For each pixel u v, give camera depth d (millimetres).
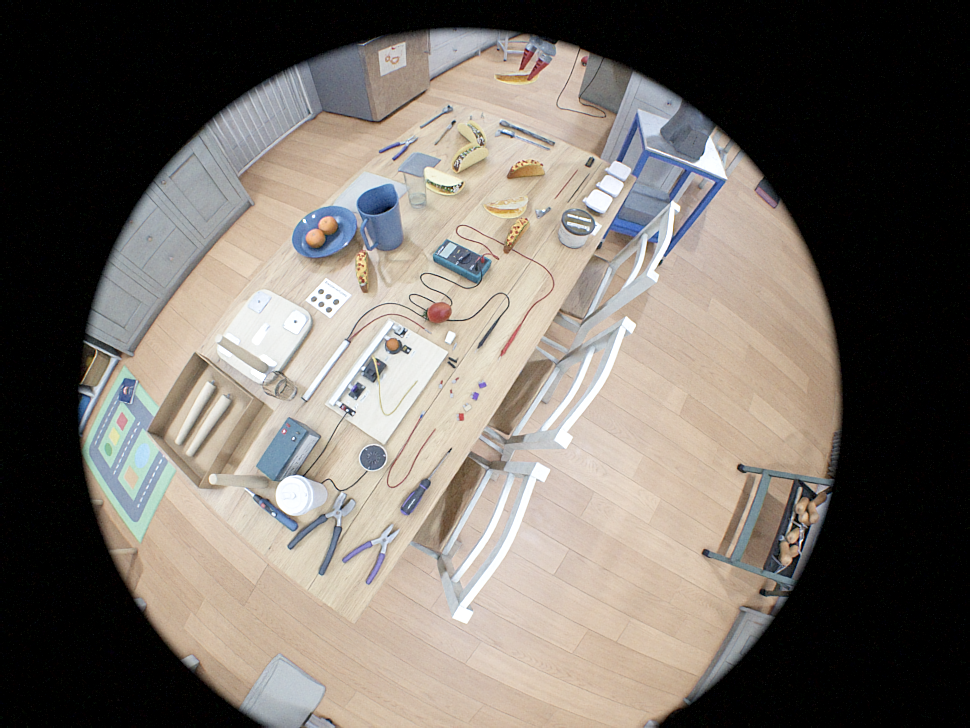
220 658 1333
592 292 1308
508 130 1151
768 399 1672
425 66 2059
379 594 1453
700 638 1361
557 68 2499
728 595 1412
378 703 1312
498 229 1031
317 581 786
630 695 1302
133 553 1423
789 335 1780
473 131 1076
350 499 837
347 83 1873
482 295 972
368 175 1093
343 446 869
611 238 1916
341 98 2044
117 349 1763
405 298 970
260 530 814
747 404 1665
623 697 1301
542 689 1332
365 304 966
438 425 882
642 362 1720
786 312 1824
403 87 2075
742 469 1544
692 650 1347
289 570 791
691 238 1940
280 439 779
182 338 1768
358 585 785
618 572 1470
